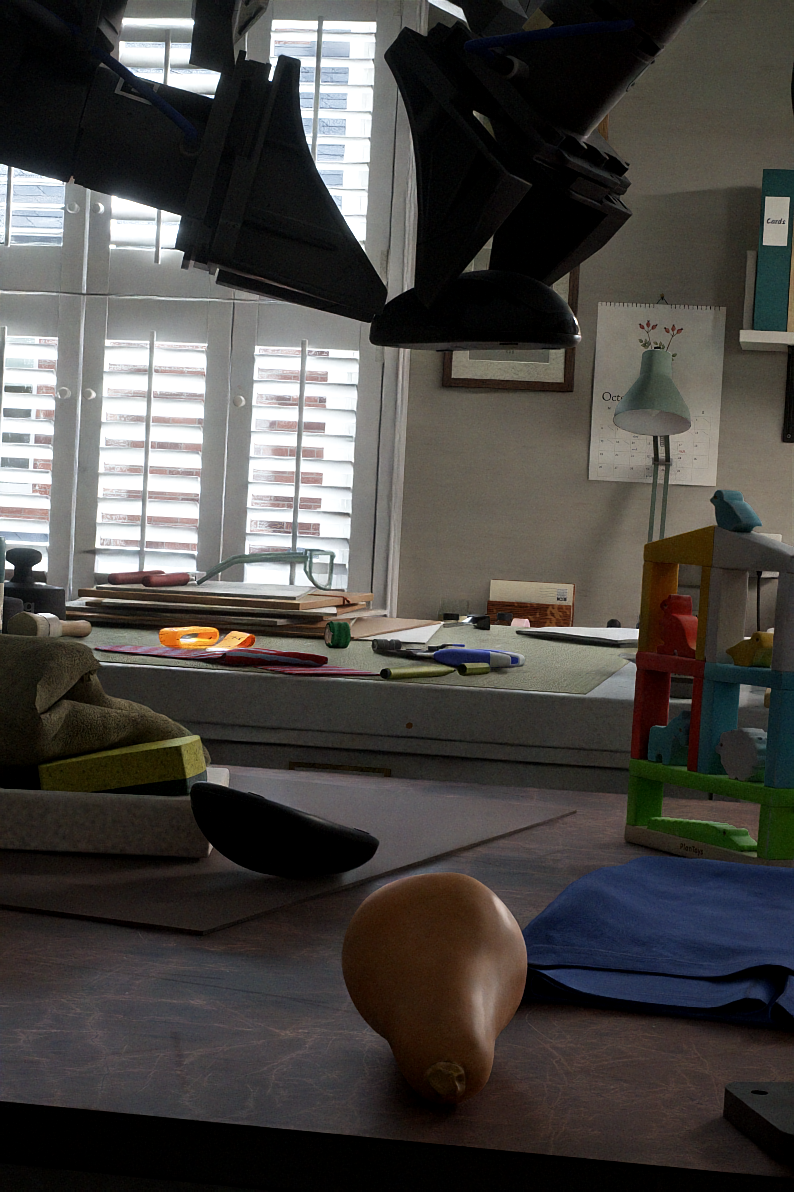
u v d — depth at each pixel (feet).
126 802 4.191
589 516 15.470
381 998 2.735
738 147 15.229
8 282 15.940
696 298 15.306
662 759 4.702
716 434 15.301
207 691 6.292
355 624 8.560
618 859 4.550
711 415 15.303
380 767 6.317
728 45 15.218
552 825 4.982
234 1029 2.953
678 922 3.679
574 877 4.302
